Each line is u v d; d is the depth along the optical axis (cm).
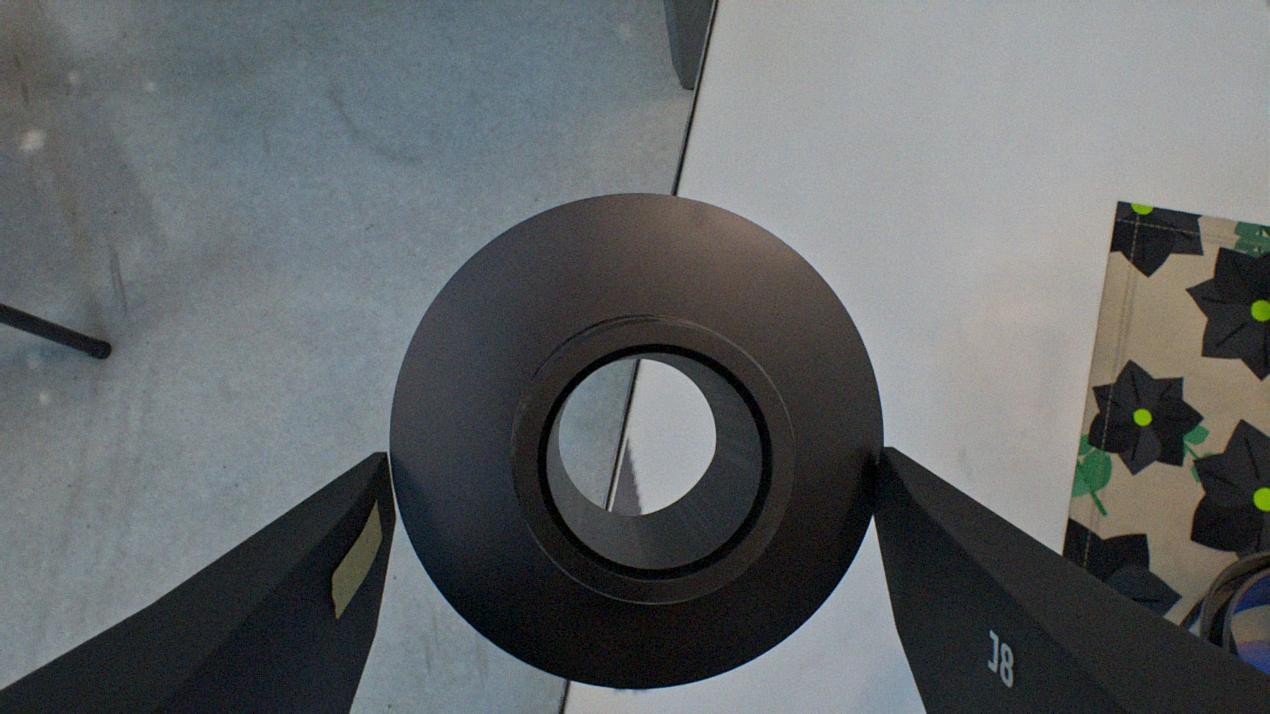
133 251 130.6
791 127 47.5
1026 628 8.7
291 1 134.0
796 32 48.2
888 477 12.0
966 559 9.8
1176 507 42.9
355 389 124.5
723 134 47.8
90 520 125.4
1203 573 42.4
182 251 129.9
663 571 9.4
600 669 12.5
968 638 9.9
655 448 45.8
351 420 123.9
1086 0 46.9
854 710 43.1
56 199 133.0
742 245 12.7
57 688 7.8
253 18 134.2
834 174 46.9
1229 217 44.7
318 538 10.2
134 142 133.1
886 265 46.0
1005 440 44.2
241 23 134.2
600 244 12.7
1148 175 45.3
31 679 7.9
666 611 12.6
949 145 46.5
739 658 12.6
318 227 128.4
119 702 7.6
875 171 46.7
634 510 45.4
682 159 48.1
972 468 44.1
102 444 126.9
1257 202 44.6
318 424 124.2
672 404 46.0
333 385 124.8
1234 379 43.5
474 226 126.2
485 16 130.6
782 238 46.7
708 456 45.4
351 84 131.1
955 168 46.3
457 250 125.9
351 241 127.6
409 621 119.2
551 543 9.3
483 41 130.0
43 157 134.2
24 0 138.4
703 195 47.4
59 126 134.7
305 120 131.0
